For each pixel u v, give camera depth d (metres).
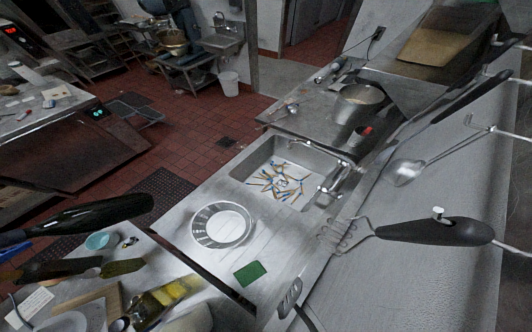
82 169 1.601
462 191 0.263
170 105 2.657
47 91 1.380
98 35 2.609
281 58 3.477
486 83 0.260
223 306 0.602
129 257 0.693
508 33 0.568
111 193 1.812
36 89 1.401
